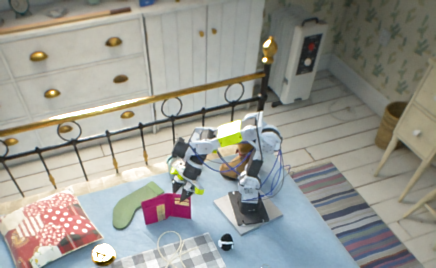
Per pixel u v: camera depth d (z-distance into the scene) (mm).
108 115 2388
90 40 1989
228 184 1509
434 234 2092
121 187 1508
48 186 2361
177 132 2652
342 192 2282
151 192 1474
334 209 2204
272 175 1529
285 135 2612
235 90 2587
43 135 2339
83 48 2009
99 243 1348
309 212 1406
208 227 1382
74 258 1312
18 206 1476
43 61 1990
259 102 1550
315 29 2272
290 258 1297
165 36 2117
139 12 1970
